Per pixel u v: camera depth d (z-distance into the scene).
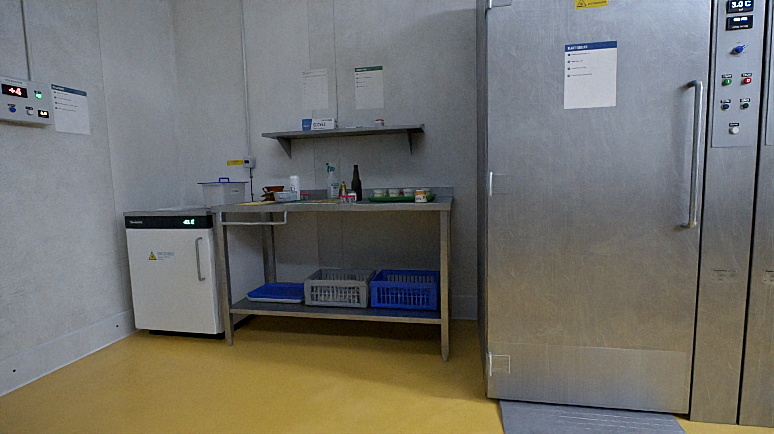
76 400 1.773
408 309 2.211
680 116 1.399
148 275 2.403
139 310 2.447
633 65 1.413
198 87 2.959
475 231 2.636
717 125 1.374
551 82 1.478
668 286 1.467
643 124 1.427
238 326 2.618
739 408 1.464
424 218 2.699
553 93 1.481
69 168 2.189
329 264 2.886
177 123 3.025
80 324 2.245
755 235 1.388
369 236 2.797
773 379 1.424
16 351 1.911
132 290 2.442
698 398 1.486
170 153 2.965
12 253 1.900
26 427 1.574
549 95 1.484
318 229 2.875
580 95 1.461
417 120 2.637
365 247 2.812
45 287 2.054
